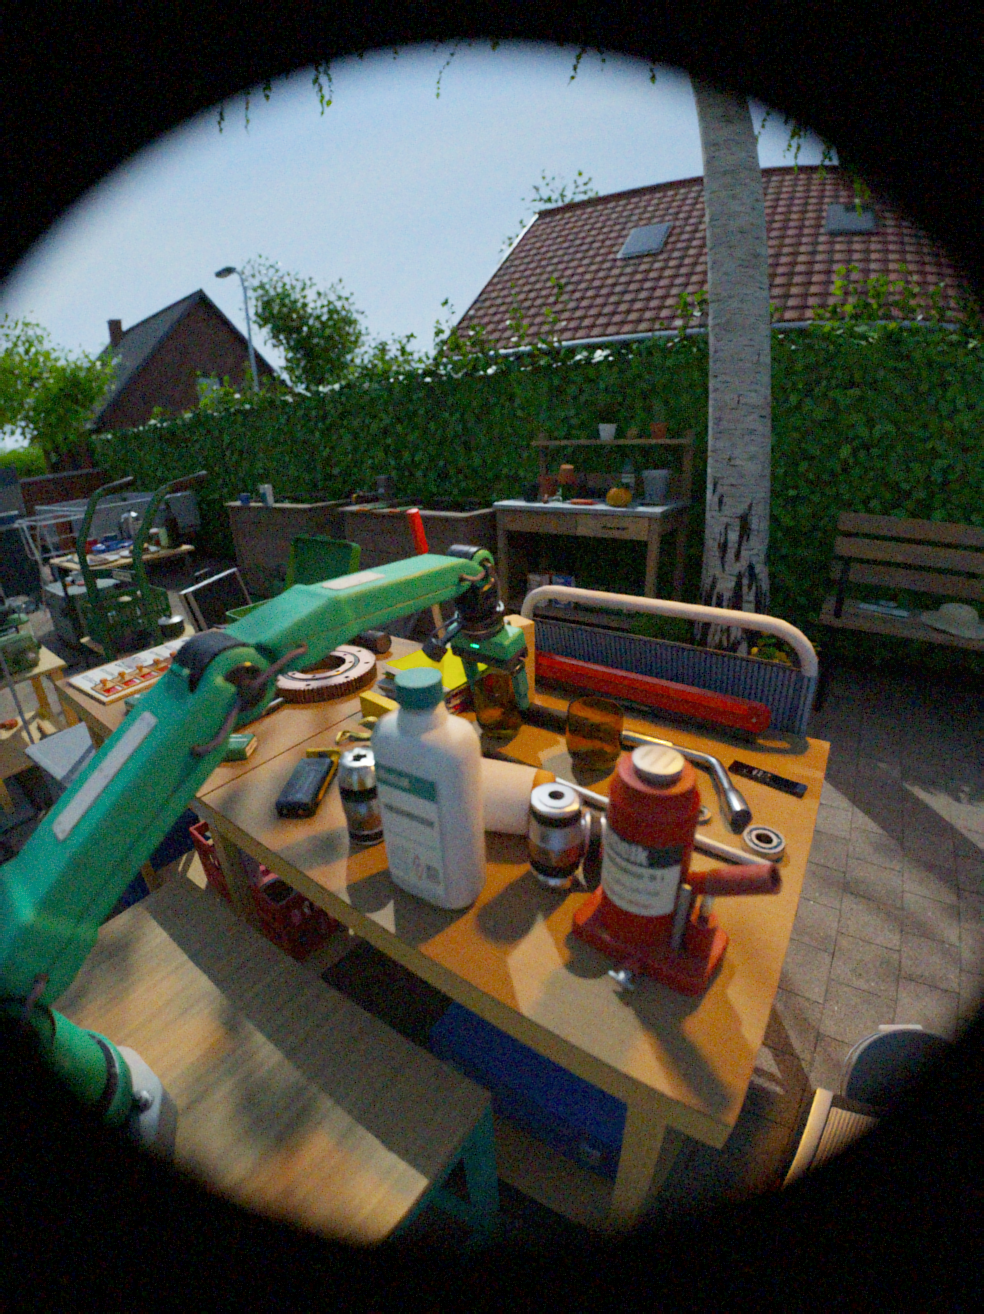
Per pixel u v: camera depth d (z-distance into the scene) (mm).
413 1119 471
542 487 3191
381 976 1046
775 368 2535
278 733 861
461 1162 801
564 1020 410
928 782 1813
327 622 498
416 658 1003
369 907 528
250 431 5203
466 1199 794
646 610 831
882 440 2341
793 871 543
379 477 4003
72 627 3267
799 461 2650
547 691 969
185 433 5917
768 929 478
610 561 3465
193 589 2110
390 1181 415
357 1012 582
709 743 787
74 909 356
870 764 1950
